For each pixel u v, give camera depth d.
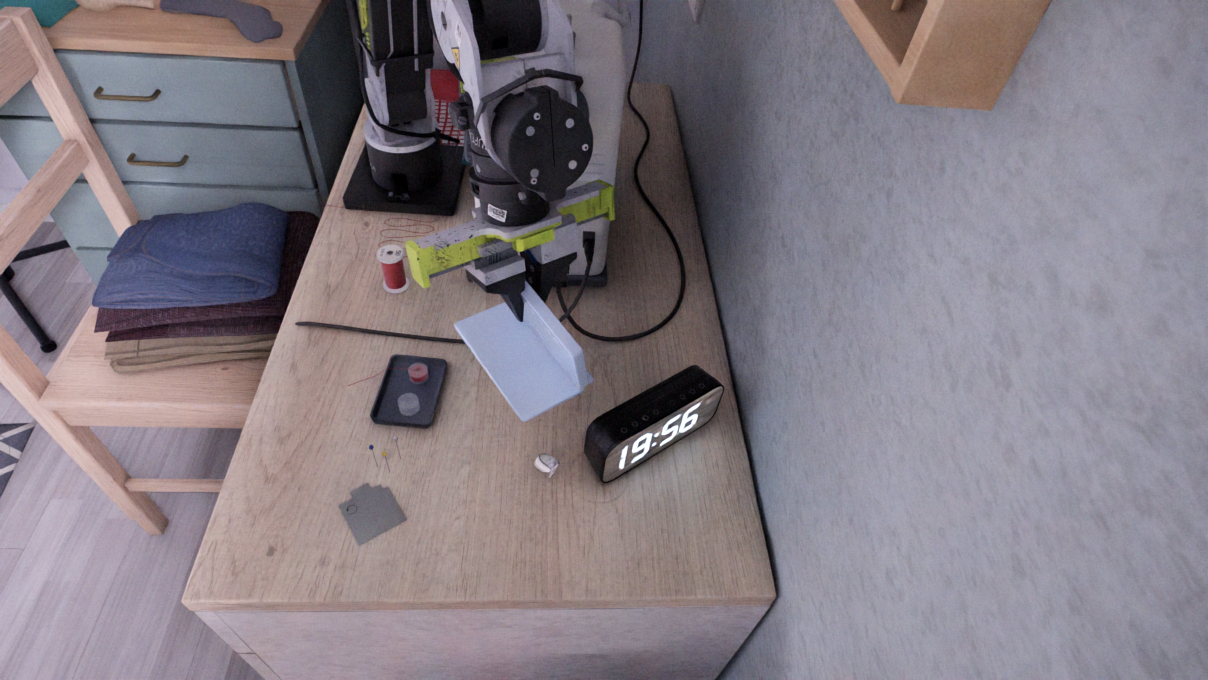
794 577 0.566
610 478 0.641
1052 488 0.282
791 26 0.604
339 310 0.760
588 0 0.694
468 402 0.694
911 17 0.366
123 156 1.293
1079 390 0.269
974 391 0.336
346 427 0.661
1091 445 0.262
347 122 1.519
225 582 0.552
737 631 0.654
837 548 0.486
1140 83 0.243
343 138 1.493
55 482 1.371
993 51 0.303
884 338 0.427
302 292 0.773
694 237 0.905
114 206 1.163
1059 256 0.281
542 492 0.634
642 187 0.968
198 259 0.976
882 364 0.429
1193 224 0.222
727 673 0.754
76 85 1.180
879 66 0.343
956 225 0.354
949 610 0.351
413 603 0.560
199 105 1.223
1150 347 0.237
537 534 0.606
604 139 0.662
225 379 1.031
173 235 0.992
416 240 0.516
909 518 0.392
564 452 0.666
